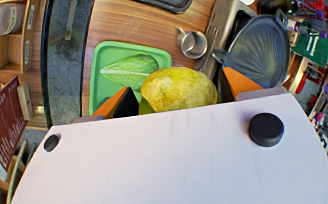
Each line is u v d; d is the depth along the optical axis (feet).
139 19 0.967
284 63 1.180
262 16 0.766
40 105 1.015
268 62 0.959
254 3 1.131
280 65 1.093
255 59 0.922
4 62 0.627
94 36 0.924
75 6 2.278
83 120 0.205
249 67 0.948
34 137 3.536
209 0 1.022
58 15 2.278
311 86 9.214
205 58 1.133
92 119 0.199
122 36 0.998
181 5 0.960
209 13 1.092
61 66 2.924
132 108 0.287
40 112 1.045
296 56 1.766
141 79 1.225
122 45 0.977
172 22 1.055
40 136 3.611
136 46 1.015
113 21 0.913
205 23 1.136
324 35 0.794
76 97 3.484
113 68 1.094
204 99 0.220
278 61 1.025
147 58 1.136
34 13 0.612
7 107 0.647
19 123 0.830
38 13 0.649
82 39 2.805
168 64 1.179
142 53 1.114
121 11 0.891
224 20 0.923
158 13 0.983
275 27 0.899
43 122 1.104
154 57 1.165
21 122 0.866
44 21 0.707
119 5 0.862
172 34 1.112
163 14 0.998
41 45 0.794
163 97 0.221
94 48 0.972
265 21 0.842
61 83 3.133
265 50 0.907
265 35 0.866
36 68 0.854
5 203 2.101
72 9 2.287
